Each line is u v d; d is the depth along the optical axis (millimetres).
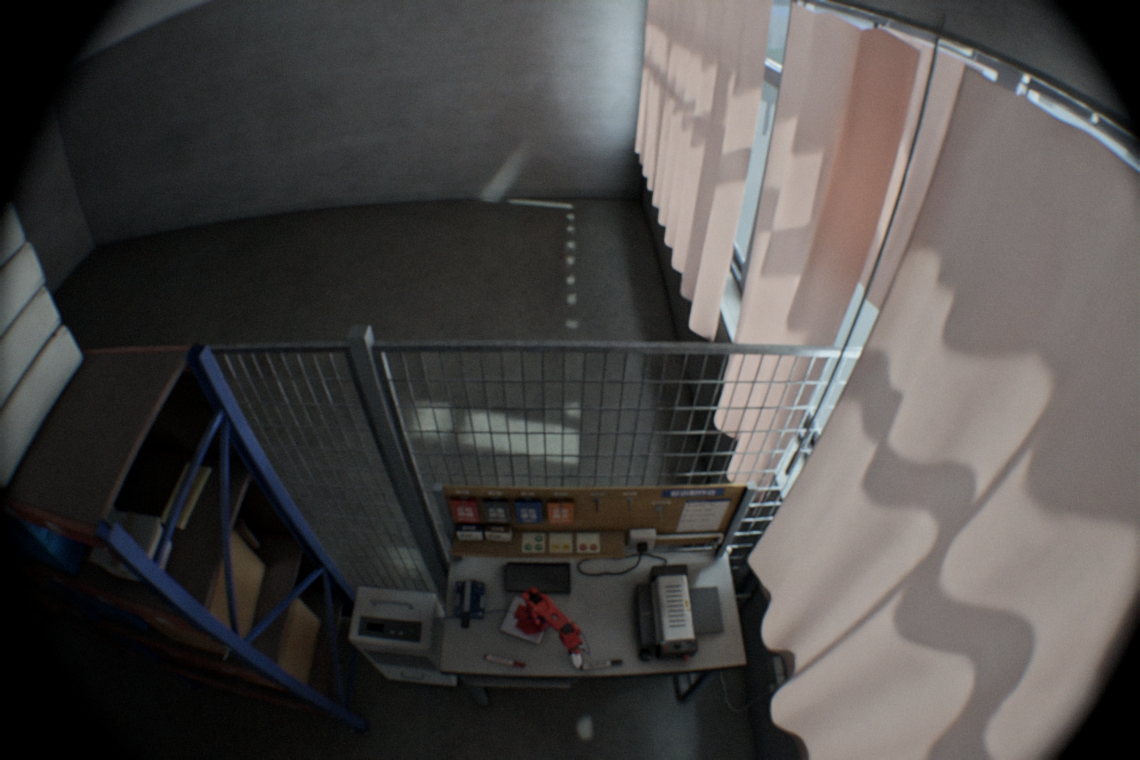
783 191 1599
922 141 1030
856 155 1151
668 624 1667
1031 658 565
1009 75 788
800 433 2174
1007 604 651
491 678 1664
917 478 972
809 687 1259
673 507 1713
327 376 3688
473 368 3805
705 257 2598
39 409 885
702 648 1684
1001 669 637
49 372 929
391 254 4924
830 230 1323
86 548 1127
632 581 1878
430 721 2067
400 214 5550
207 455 1478
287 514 1614
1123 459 425
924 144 1028
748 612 2348
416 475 1636
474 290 4498
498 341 1299
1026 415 690
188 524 1279
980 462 817
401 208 5661
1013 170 599
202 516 1308
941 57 875
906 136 1098
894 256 1235
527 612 1592
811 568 1380
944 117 924
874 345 1173
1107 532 462
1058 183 526
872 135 1085
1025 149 560
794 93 1532
